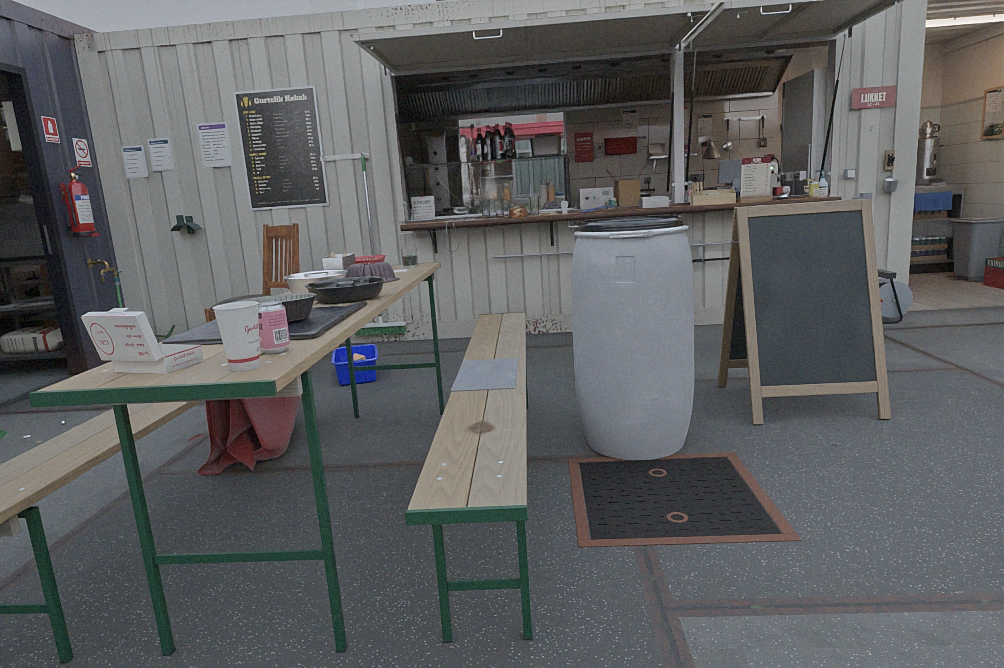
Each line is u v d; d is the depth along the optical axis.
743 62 6.445
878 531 1.970
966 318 4.615
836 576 1.764
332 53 4.715
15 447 3.254
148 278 5.159
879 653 1.473
